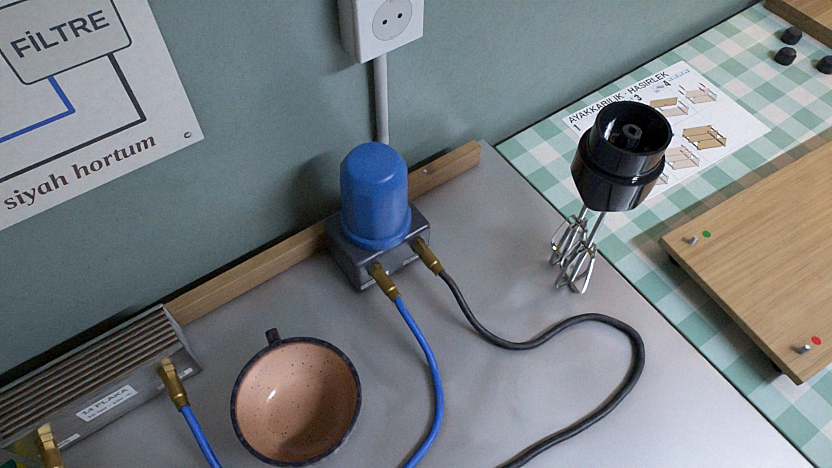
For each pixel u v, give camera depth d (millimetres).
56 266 636
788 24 1162
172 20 510
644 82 1070
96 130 539
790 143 991
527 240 836
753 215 855
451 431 691
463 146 880
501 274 806
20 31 441
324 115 710
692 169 959
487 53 812
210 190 689
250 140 668
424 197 878
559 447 681
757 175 953
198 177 663
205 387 719
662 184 942
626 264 861
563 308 778
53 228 597
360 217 690
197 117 601
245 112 634
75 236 621
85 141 541
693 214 911
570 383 722
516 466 661
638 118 597
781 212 858
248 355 741
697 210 915
